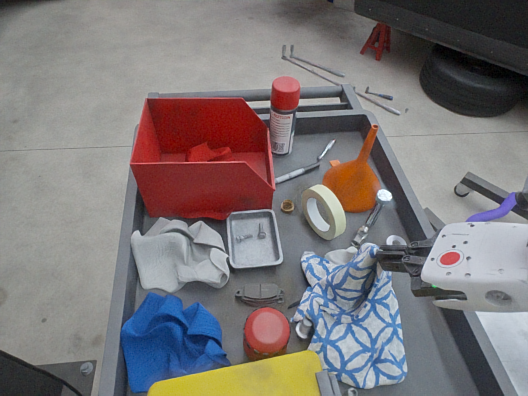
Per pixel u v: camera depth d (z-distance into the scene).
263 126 0.820
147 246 0.658
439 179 1.923
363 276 0.504
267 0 3.236
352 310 0.560
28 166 1.858
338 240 0.739
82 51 2.571
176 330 0.568
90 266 1.517
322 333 0.549
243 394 0.453
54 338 1.328
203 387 0.456
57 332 1.342
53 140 1.986
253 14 3.050
